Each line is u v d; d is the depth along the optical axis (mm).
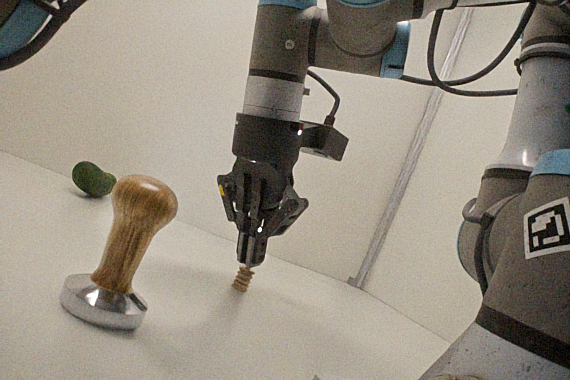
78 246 375
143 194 248
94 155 763
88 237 421
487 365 222
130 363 215
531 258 230
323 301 639
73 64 727
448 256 810
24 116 707
